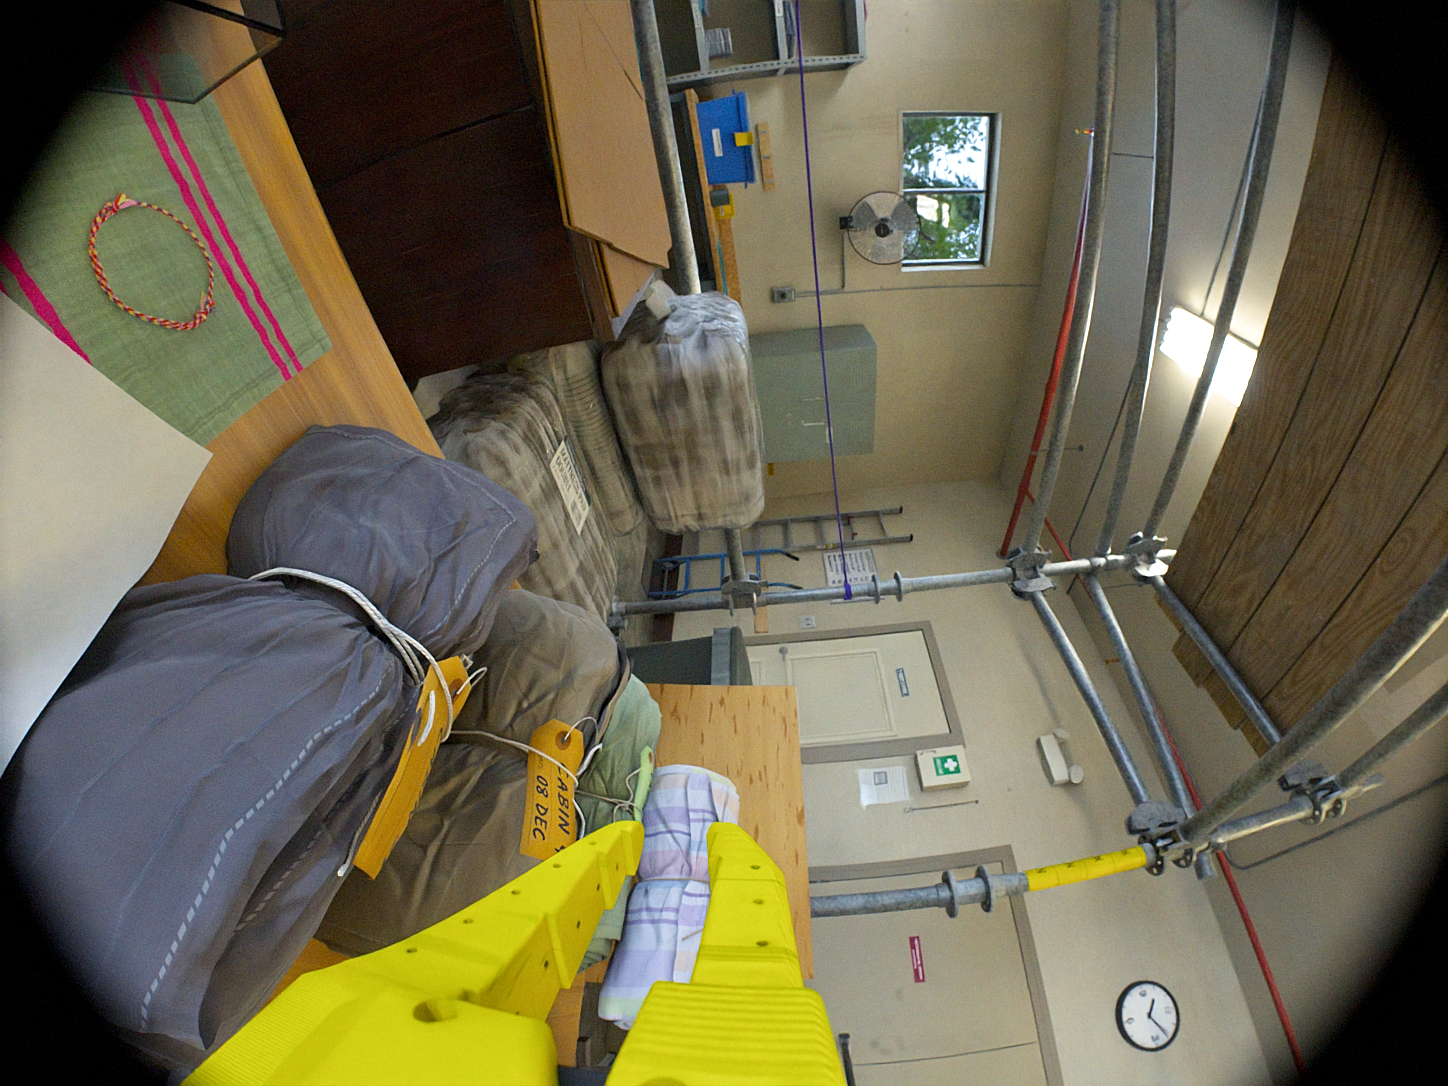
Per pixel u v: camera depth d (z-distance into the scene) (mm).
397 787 156
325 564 179
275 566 177
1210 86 1350
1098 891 2013
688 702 1265
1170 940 1731
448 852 238
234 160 182
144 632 125
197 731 108
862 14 1887
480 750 295
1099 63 791
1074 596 3358
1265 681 1106
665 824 480
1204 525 1364
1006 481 4407
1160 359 2172
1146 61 1624
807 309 3532
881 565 3972
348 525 194
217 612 139
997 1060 1575
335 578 177
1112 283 2433
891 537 4070
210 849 91
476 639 222
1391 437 692
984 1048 1627
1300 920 1251
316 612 159
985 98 2422
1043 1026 1628
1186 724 2145
